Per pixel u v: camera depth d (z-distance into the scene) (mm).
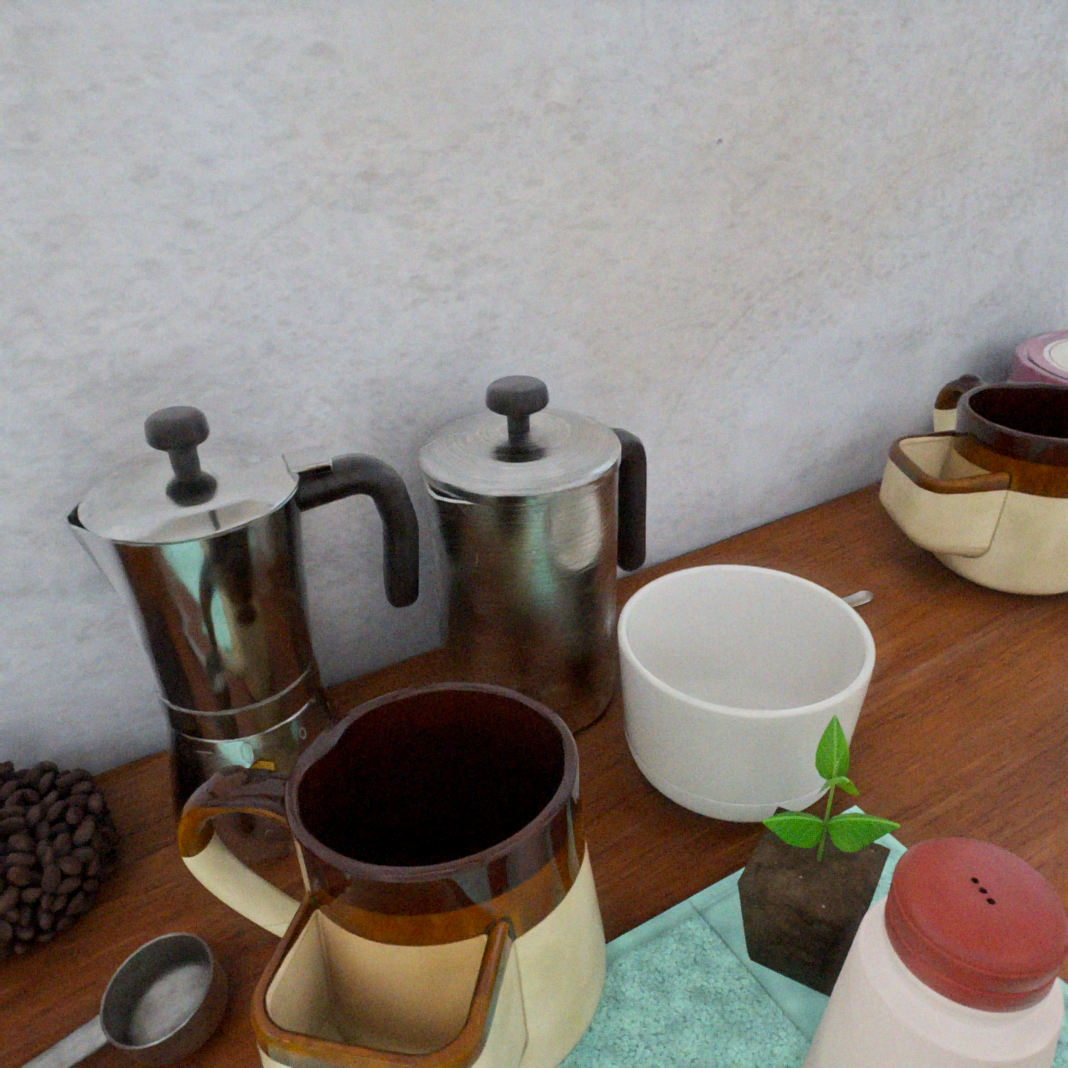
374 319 394
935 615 491
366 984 248
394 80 356
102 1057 296
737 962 312
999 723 416
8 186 306
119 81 309
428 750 311
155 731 425
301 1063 215
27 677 382
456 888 229
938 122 520
